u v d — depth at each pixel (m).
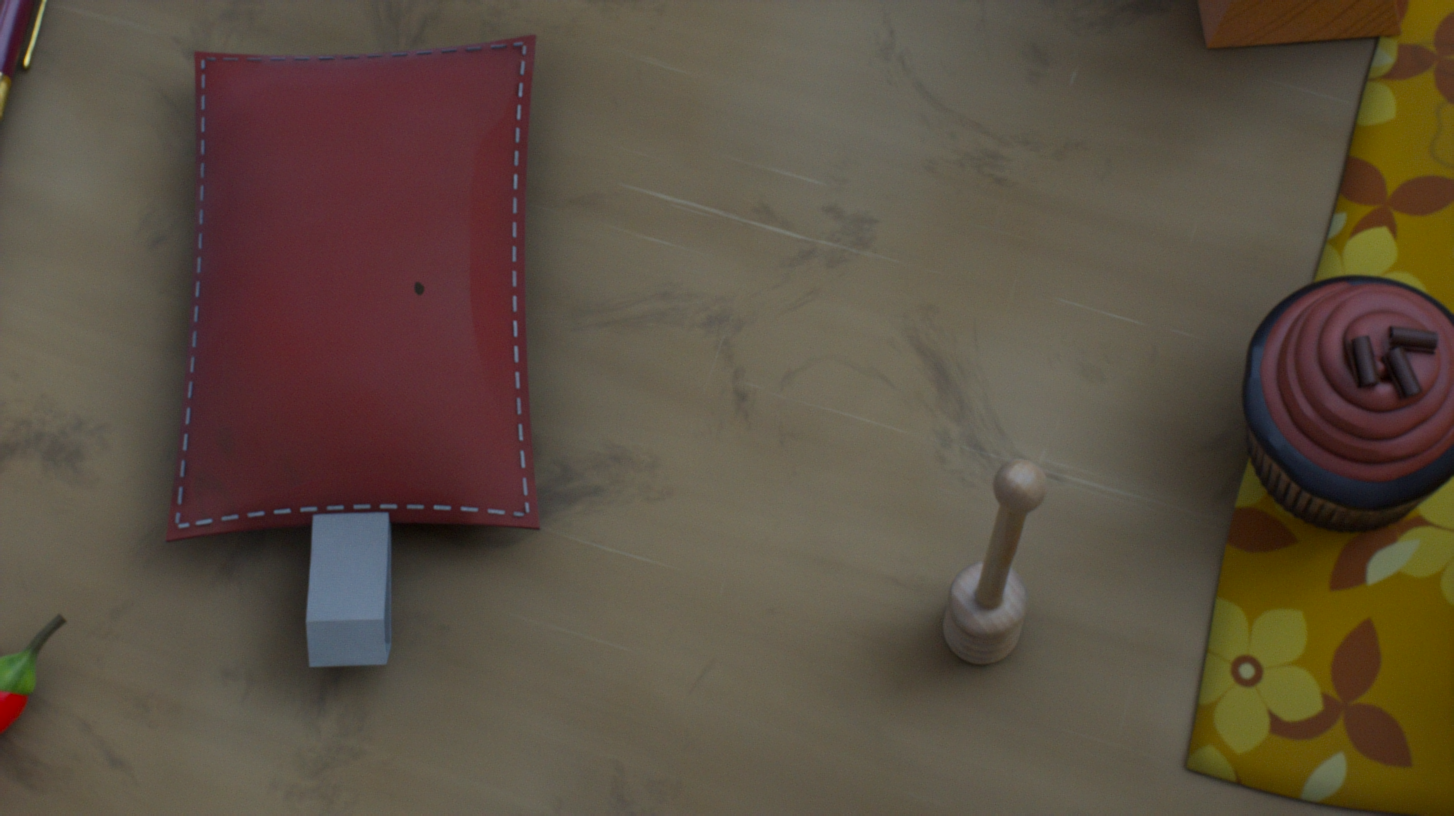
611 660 0.681
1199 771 0.659
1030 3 0.764
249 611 0.691
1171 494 0.694
